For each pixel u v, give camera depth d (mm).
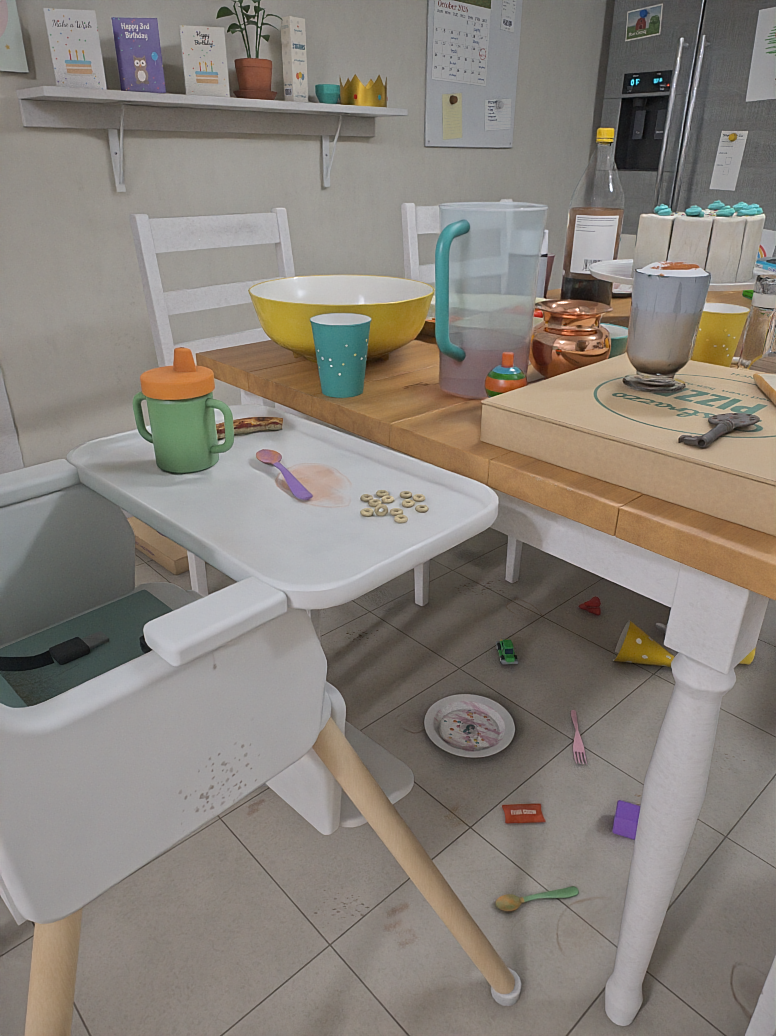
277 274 2319
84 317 1958
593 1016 968
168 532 655
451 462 781
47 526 763
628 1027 956
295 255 2341
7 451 1927
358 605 1851
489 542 2159
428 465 772
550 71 2851
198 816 574
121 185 1890
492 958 933
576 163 3145
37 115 1715
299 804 844
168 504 713
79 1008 973
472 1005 980
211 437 784
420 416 862
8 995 987
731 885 1144
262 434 894
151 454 832
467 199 2776
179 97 1774
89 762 482
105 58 1788
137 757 510
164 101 1754
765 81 2588
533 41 2737
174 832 560
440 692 1552
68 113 1757
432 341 1214
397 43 2338
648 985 1005
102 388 2055
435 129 2544
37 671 716
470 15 2482
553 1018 966
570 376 854
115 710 483
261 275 2281
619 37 2913
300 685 613
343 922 1085
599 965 1029
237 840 1213
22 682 701
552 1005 980
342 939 1061
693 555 601
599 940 1062
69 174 1819
